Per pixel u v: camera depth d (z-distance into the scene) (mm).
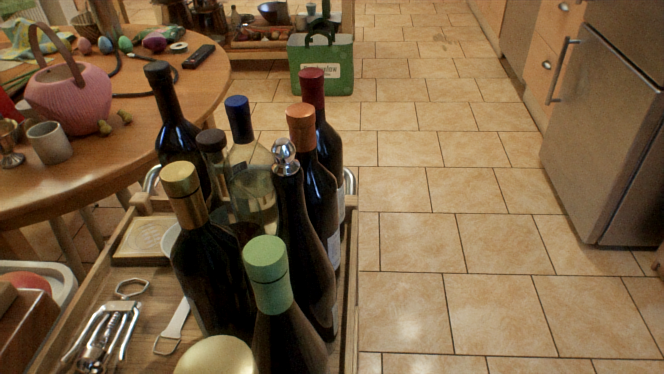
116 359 569
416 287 1544
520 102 2549
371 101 2616
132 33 1586
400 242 1716
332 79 2602
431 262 1631
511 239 1705
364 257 1662
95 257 1710
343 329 593
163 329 603
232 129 586
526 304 1470
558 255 1632
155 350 578
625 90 1351
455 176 2027
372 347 1370
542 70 2177
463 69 2919
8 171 932
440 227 1772
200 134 485
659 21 1186
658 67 1192
